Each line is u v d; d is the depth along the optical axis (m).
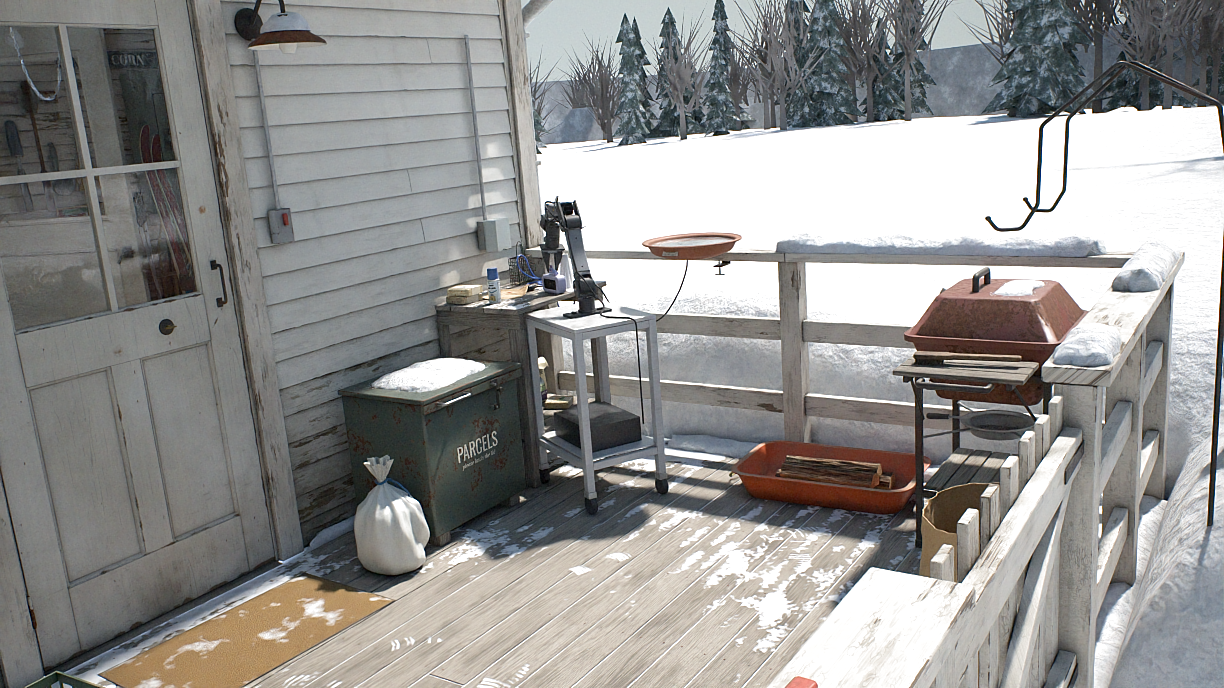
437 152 4.406
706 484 4.261
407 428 3.746
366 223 4.090
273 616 3.369
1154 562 2.813
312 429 3.924
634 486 4.301
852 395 4.384
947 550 1.539
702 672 2.860
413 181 4.296
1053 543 2.047
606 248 4.732
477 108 4.596
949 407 4.028
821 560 3.488
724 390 4.547
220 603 3.511
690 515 3.952
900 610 1.260
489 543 3.839
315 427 3.936
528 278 4.817
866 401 4.193
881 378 4.347
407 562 3.581
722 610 3.199
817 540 3.647
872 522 3.762
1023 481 1.982
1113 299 2.877
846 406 4.245
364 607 3.381
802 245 4.150
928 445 4.193
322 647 3.161
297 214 3.817
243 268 3.596
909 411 4.102
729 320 4.453
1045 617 2.224
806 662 1.161
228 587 3.624
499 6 4.677
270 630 3.275
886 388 4.325
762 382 4.615
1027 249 3.682
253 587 3.616
